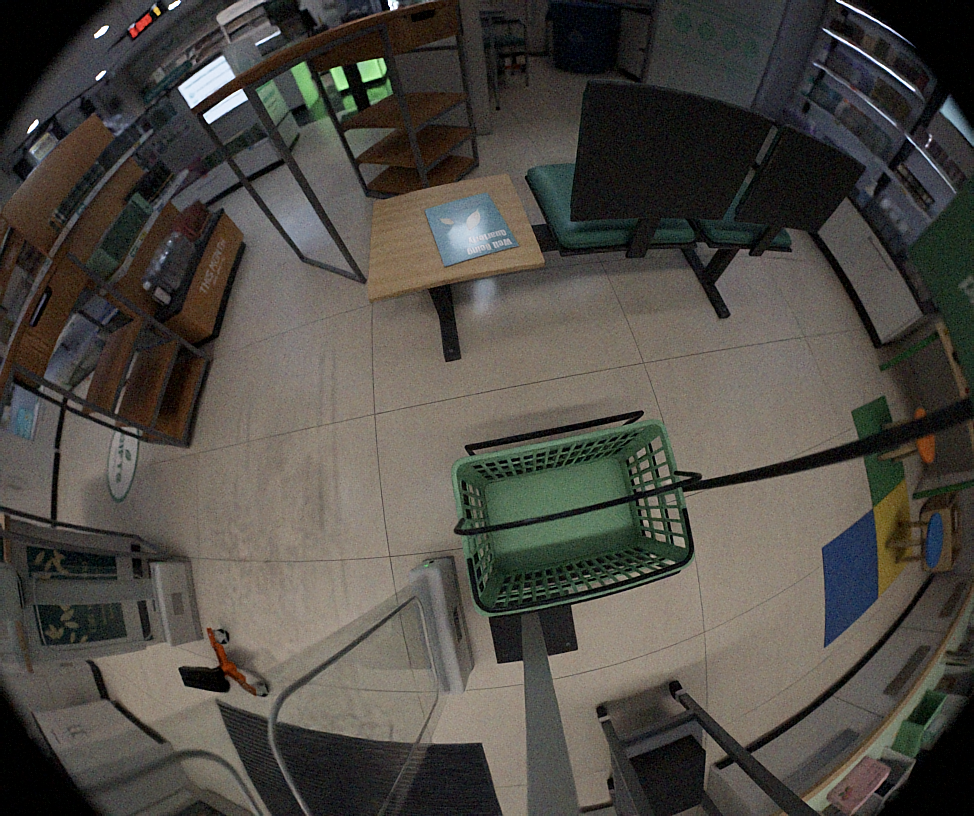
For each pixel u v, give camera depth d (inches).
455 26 27.61
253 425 44.89
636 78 77.91
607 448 26.71
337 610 35.54
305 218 60.33
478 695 30.97
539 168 32.58
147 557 30.73
